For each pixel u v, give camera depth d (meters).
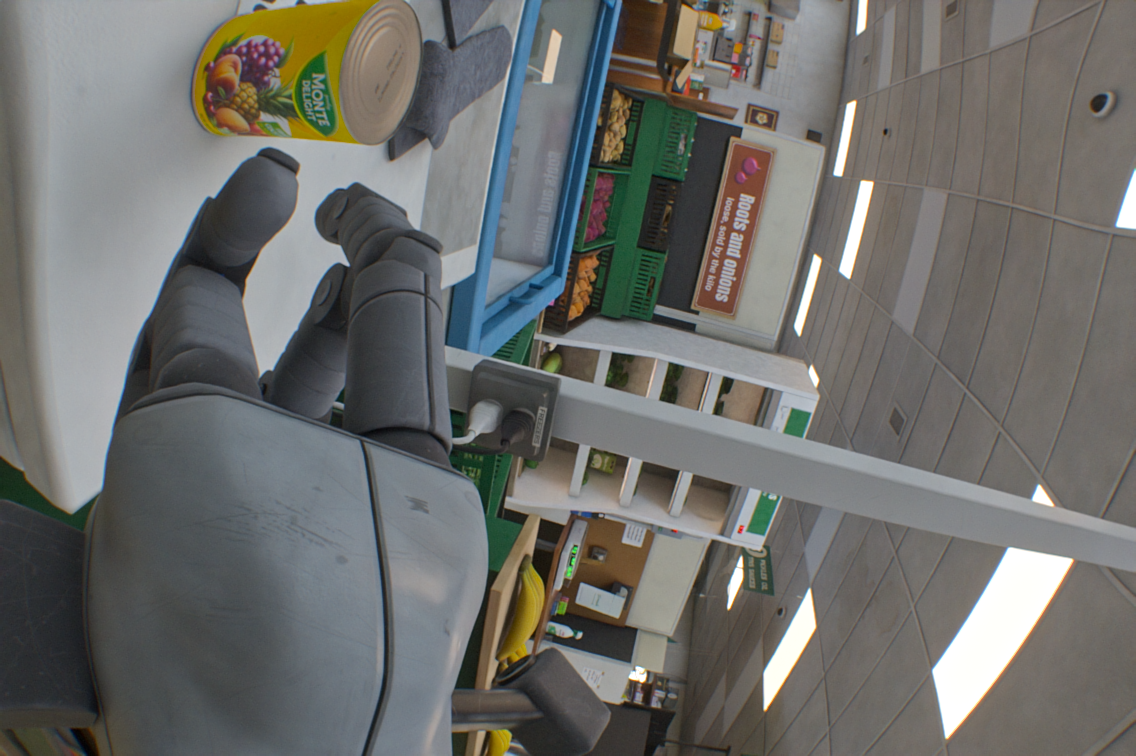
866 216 6.322
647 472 4.080
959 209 3.703
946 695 2.306
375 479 0.079
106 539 0.062
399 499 0.081
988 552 2.488
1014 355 2.681
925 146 4.516
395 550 0.074
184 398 0.067
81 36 0.157
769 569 5.464
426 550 0.078
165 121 0.233
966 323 3.413
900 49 5.245
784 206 3.414
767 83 8.759
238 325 0.097
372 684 0.063
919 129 4.689
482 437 0.747
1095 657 1.338
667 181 3.263
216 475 0.063
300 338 0.139
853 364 5.860
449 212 0.657
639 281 3.489
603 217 3.273
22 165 0.157
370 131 0.266
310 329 0.138
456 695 0.115
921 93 4.610
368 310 0.116
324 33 0.222
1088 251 1.894
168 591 0.058
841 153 8.033
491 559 0.982
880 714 2.975
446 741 0.085
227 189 0.099
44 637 0.054
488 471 1.149
